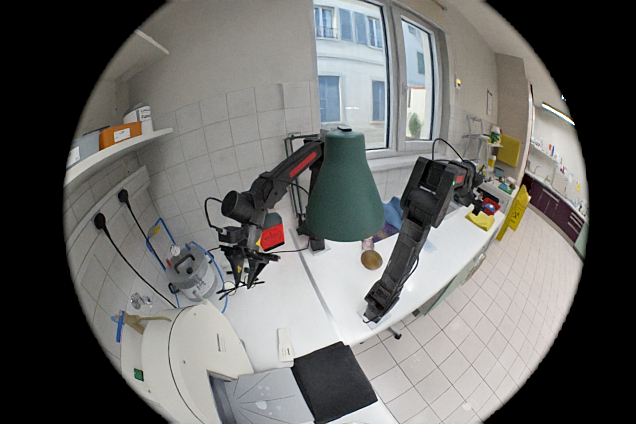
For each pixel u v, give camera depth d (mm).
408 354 919
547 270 894
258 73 487
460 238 718
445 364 744
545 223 1693
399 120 885
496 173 1456
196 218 649
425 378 702
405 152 1043
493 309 972
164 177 501
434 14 444
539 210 1921
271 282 605
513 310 831
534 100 1113
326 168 261
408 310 474
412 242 315
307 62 528
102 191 190
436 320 1109
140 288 299
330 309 510
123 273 238
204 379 122
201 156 548
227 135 557
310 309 512
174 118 420
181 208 596
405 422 413
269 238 719
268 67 488
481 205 445
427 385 643
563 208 1083
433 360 812
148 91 297
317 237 665
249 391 182
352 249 737
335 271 643
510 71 714
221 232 297
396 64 704
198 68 369
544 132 1363
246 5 272
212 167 589
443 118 1011
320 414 203
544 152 1534
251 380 205
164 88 336
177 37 227
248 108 540
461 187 390
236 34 351
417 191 304
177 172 524
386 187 1017
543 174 1797
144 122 287
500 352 562
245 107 534
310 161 516
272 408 157
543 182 1676
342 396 249
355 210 257
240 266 399
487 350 663
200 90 423
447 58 702
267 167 690
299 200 774
